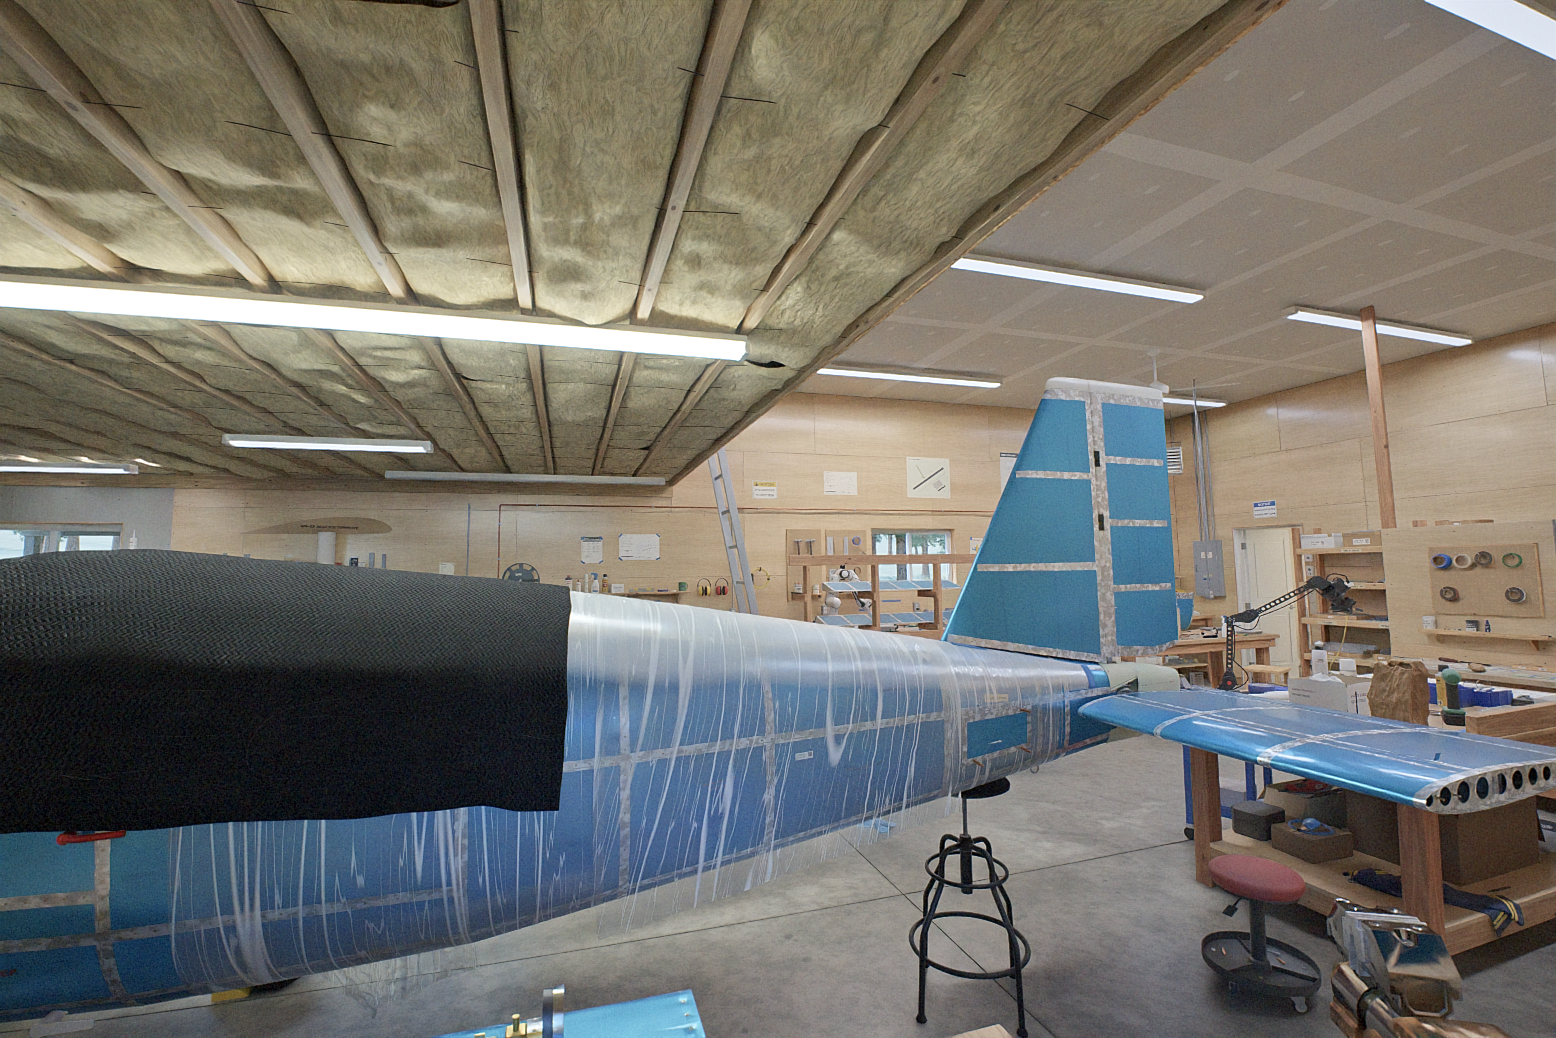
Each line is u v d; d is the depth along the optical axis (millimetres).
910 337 6058
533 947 2790
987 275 4772
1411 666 2493
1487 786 1562
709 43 1200
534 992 2483
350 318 2163
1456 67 2708
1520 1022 2146
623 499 7190
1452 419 6404
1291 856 3026
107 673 1341
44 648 1335
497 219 1823
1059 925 2903
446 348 2774
